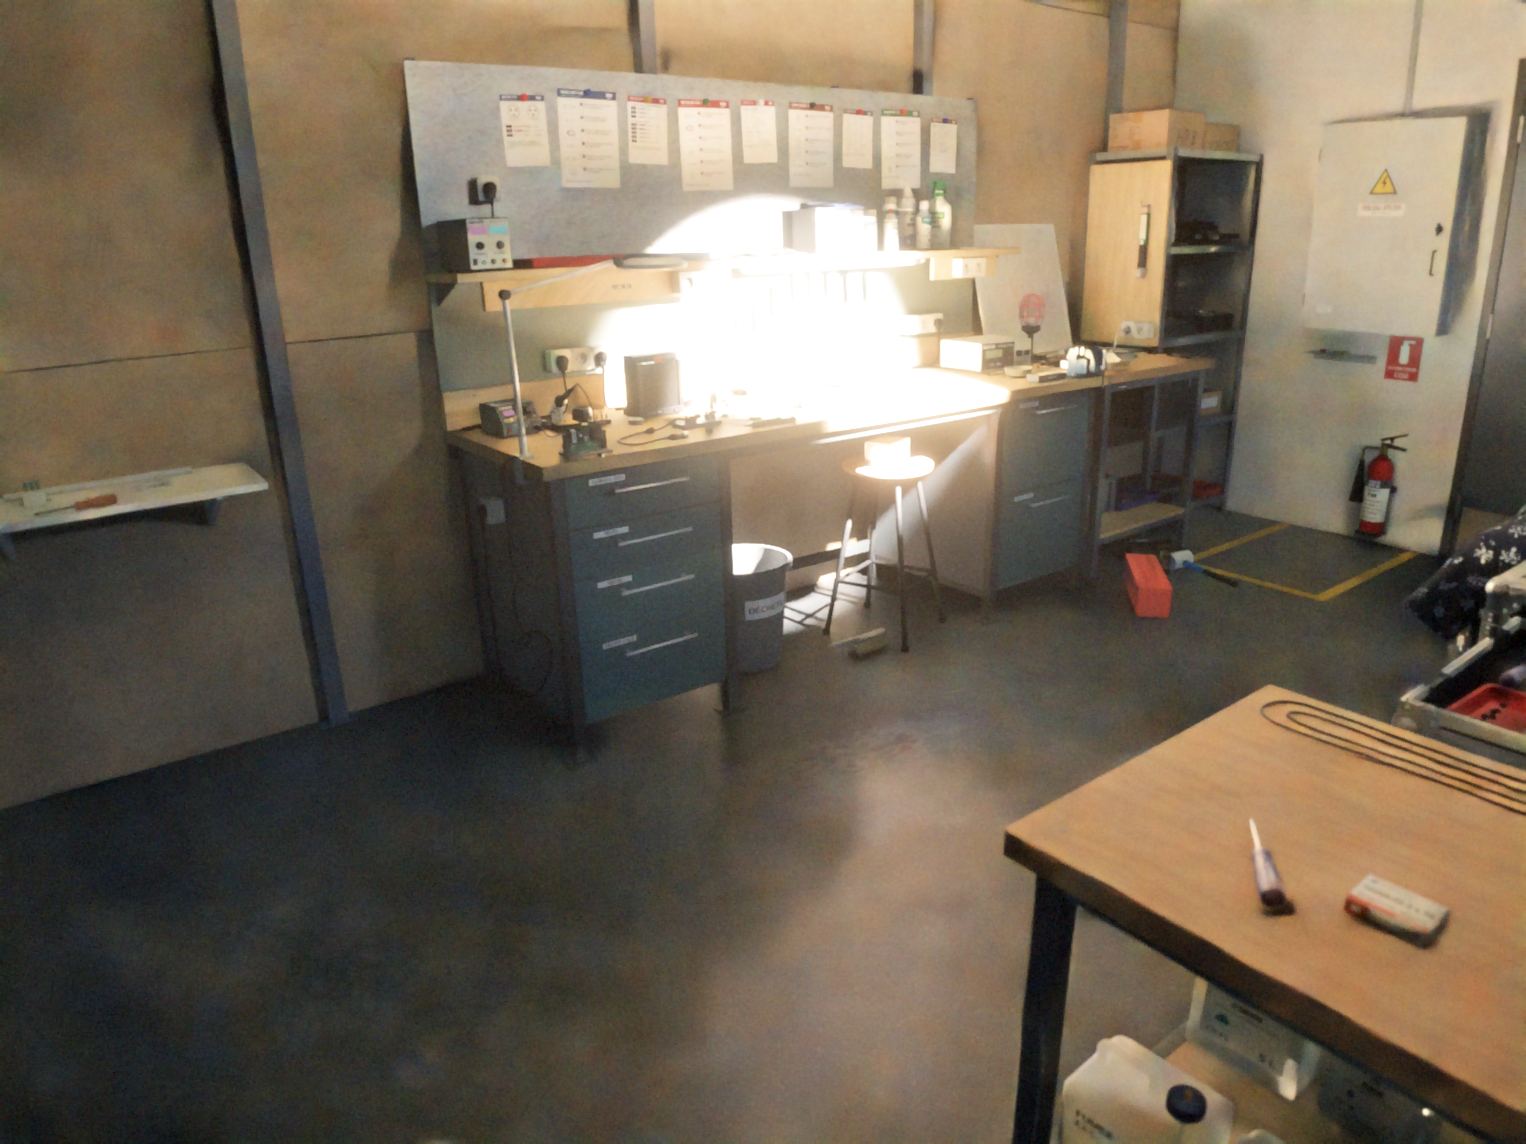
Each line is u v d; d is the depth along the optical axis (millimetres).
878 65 3886
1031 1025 1296
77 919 2260
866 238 3790
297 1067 1839
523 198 3104
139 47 2486
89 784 2850
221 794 2797
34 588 2651
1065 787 2723
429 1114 1735
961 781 2773
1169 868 1127
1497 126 3912
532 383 3258
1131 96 4823
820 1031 1909
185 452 2798
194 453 2813
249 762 2973
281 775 2896
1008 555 3853
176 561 2853
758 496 4064
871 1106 1734
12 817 2686
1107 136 4754
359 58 2806
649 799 2732
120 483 2662
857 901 2286
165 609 2866
